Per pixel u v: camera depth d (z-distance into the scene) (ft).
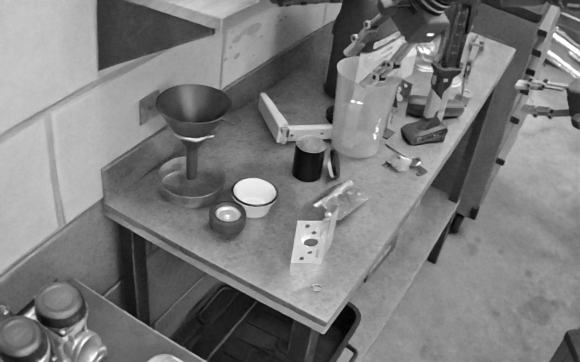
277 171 3.887
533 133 10.707
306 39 4.963
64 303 2.548
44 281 3.251
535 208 8.904
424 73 5.252
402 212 3.707
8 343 2.323
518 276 7.683
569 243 8.329
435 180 7.786
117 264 3.876
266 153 4.027
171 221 3.409
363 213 3.659
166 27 2.624
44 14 2.526
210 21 2.468
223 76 4.149
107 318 3.167
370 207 3.711
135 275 3.746
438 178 7.749
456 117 4.711
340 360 5.183
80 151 3.135
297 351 3.274
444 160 4.280
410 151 4.247
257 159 3.963
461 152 7.392
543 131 10.823
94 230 3.514
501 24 6.378
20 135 2.696
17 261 3.004
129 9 2.684
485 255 7.948
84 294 3.274
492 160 7.229
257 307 5.540
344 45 4.406
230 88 4.202
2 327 2.380
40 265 3.172
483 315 7.085
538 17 6.106
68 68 2.813
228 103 3.373
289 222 3.520
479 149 7.254
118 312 3.211
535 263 7.917
